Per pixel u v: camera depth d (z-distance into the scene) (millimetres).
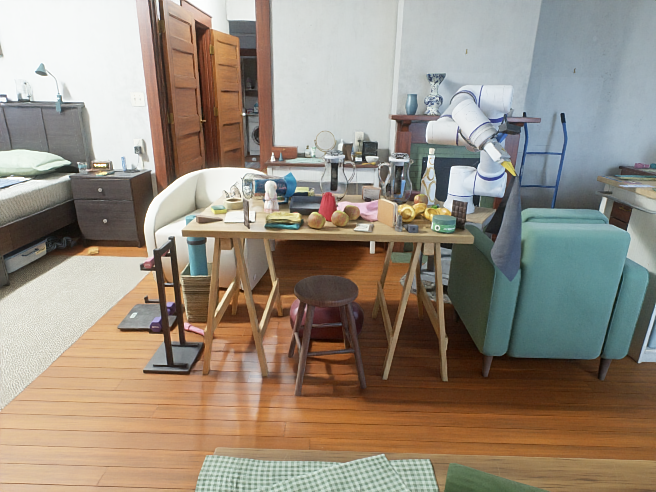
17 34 3564
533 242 1795
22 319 2506
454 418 1800
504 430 1740
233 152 6266
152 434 1684
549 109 3674
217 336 2378
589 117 3689
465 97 2156
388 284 3090
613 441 1694
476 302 2028
